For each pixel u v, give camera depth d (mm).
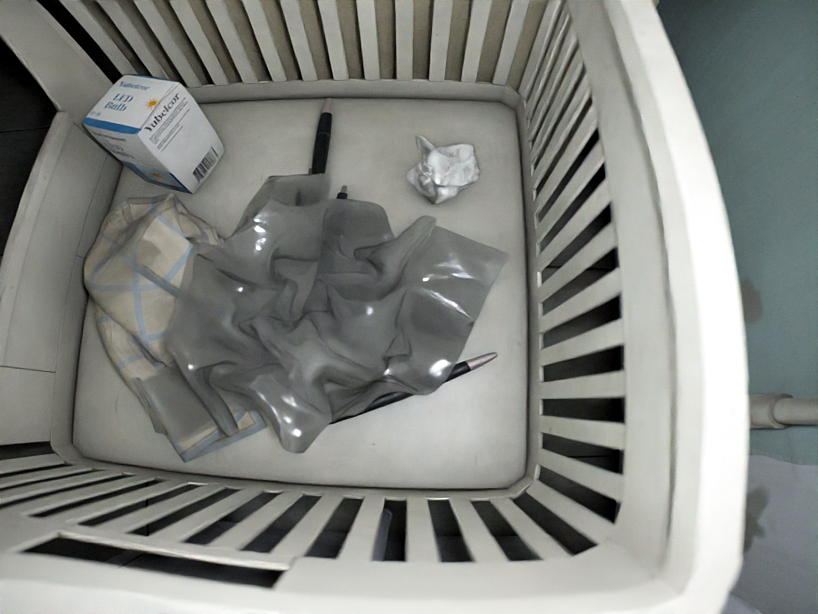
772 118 327
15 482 236
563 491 606
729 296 127
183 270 316
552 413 634
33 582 104
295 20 325
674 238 141
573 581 151
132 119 301
